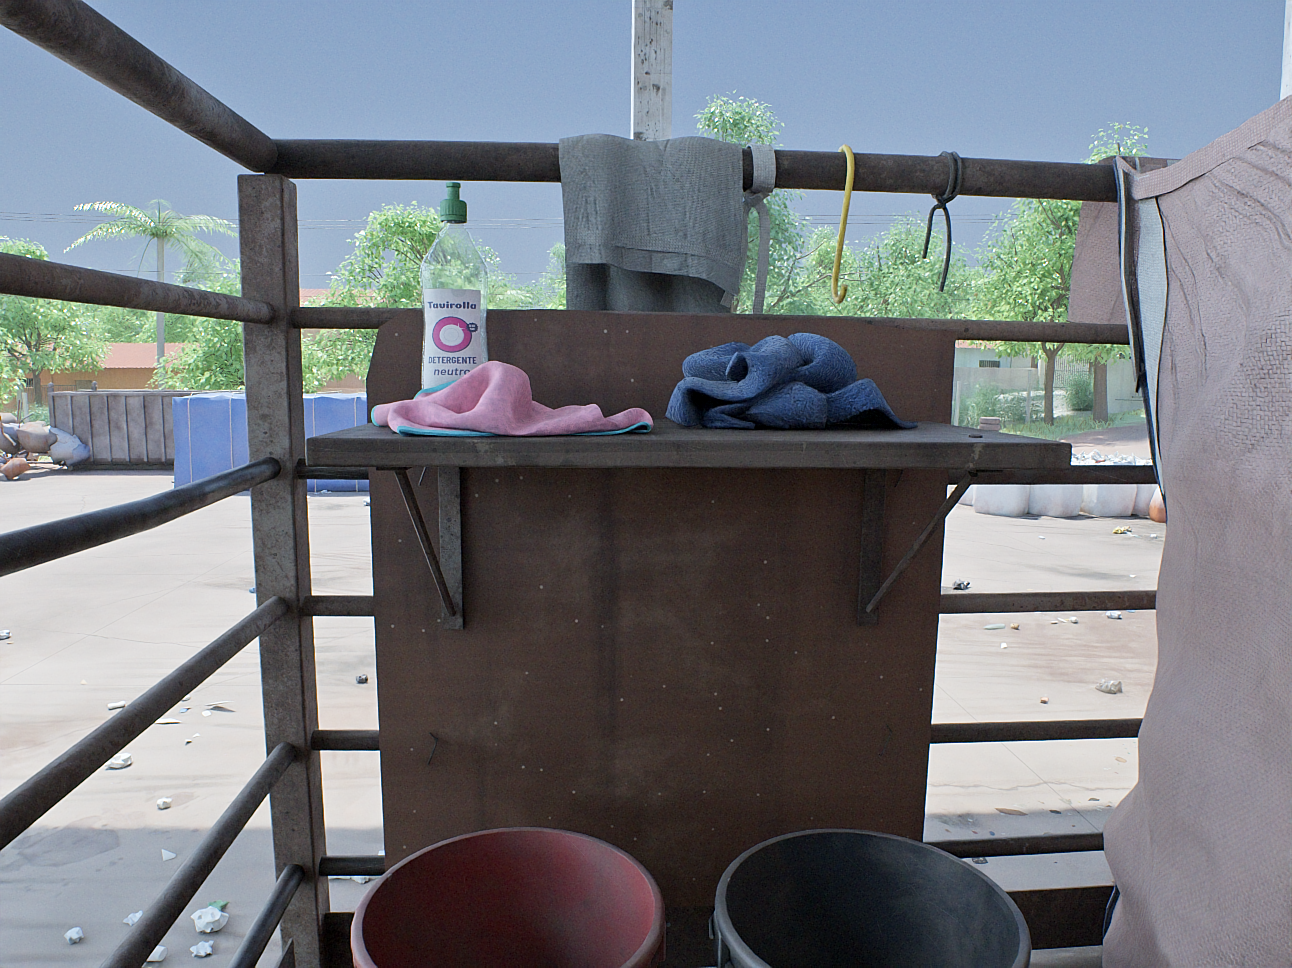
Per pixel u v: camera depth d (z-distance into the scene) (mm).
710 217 930
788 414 766
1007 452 674
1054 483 1028
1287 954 632
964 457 672
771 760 1026
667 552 981
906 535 997
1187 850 728
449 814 1008
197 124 727
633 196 925
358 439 640
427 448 643
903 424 807
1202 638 792
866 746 1032
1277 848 632
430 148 912
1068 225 29486
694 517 978
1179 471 803
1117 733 1069
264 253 910
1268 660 681
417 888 880
